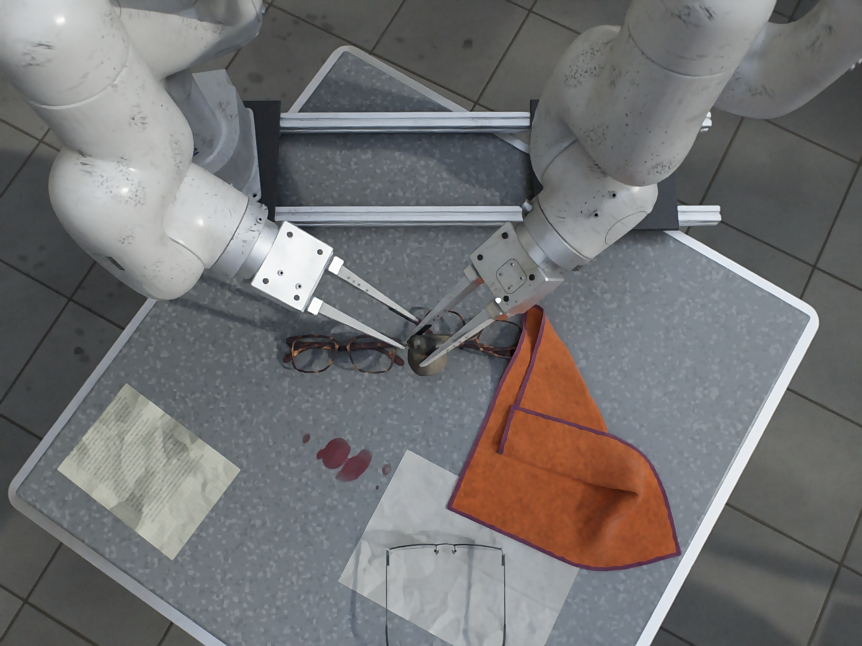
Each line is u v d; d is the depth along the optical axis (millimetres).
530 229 619
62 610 1477
